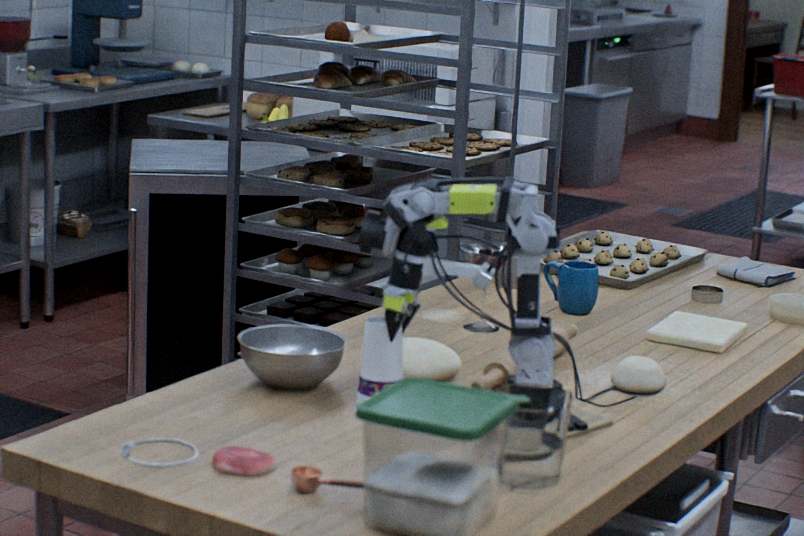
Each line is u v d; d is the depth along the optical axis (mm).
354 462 2685
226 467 2598
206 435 2771
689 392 3134
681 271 4102
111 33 7613
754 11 14077
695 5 11968
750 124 12984
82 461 2616
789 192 10180
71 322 6572
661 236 8711
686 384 3183
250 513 2452
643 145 11628
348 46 4095
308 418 2885
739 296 3881
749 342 3495
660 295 3853
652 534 2957
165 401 2930
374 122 4568
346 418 2895
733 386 3183
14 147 7192
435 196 2821
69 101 6385
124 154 7729
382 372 2889
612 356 3346
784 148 11897
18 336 6344
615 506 2654
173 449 2696
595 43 10492
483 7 6614
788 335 3563
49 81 6703
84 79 6656
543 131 6570
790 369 3405
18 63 6565
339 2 4086
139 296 5262
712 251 8430
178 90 6960
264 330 3129
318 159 4656
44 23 7212
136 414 2853
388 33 4574
